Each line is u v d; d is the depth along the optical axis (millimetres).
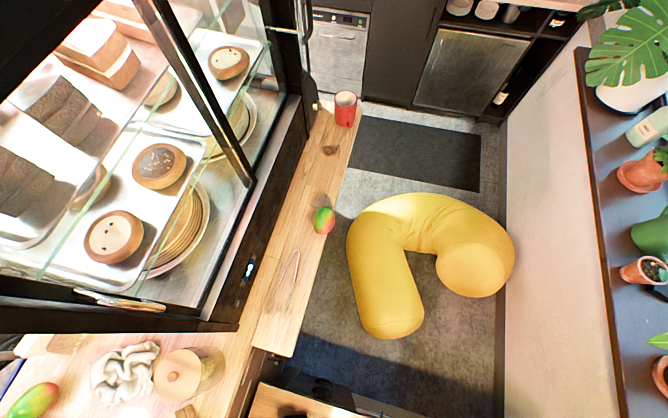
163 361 564
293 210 846
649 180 927
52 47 206
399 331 1306
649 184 945
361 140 2112
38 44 197
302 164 914
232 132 483
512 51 1612
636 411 715
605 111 1123
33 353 602
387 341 1546
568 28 1511
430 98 2050
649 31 831
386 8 1581
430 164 2012
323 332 1571
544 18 1465
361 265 1436
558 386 1056
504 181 1866
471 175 1970
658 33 821
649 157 900
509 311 1469
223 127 456
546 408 1086
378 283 1364
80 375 675
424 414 1400
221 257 556
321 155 927
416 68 1862
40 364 686
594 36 1320
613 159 1029
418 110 2231
